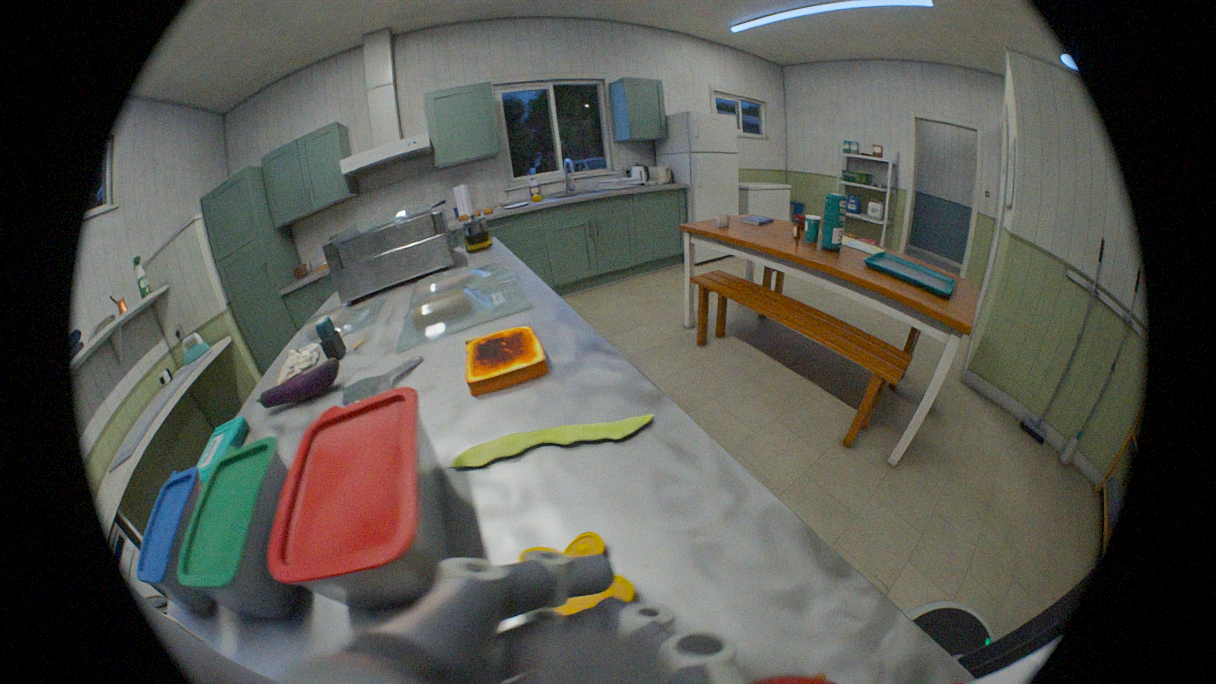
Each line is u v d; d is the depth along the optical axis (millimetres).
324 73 1415
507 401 364
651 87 2644
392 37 1583
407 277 888
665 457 274
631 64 2712
